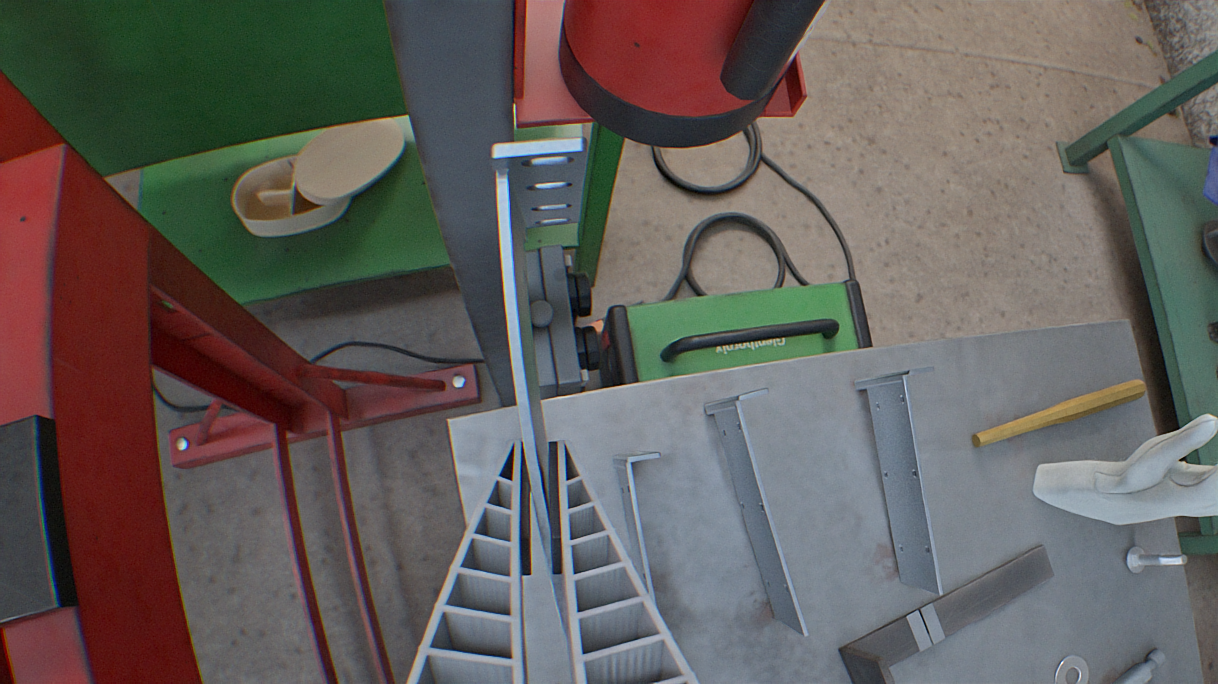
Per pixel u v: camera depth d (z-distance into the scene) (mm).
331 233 787
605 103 265
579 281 661
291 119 439
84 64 234
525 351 142
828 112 1449
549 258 627
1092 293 1801
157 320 436
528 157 117
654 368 973
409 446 985
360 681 902
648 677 118
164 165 622
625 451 447
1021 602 602
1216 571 1958
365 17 378
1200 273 1738
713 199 1303
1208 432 452
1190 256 1724
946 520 571
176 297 370
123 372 242
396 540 962
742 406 493
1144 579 680
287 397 797
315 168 718
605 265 1186
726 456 466
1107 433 671
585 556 129
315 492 891
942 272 1567
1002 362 614
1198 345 1701
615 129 281
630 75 245
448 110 246
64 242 180
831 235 1432
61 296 181
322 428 869
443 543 1005
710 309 1023
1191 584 1897
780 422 506
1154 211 1670
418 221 862
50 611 160
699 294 1259
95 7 204
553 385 631
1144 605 677
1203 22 1936
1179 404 1680
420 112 238
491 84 242
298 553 776
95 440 210
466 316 1048
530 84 263
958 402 587
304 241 763
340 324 926
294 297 879
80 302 198
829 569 516
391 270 839
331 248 787
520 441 144
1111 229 1865
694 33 222
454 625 103
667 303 989
